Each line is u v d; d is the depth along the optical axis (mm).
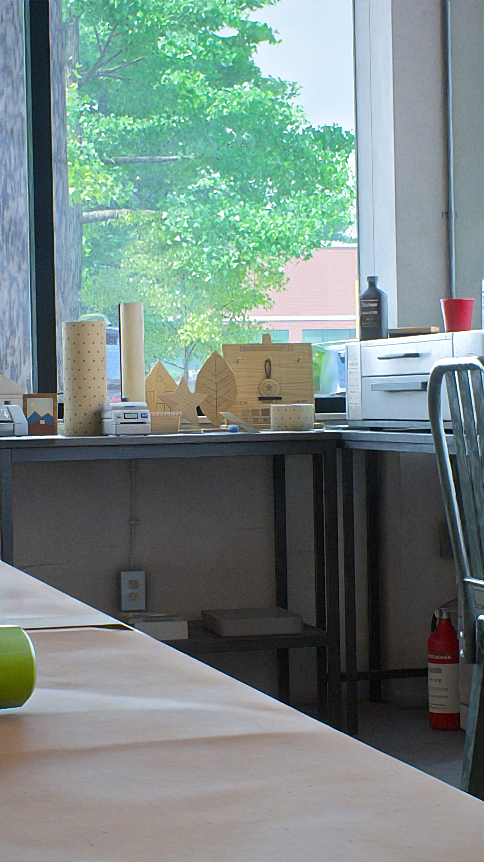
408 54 6198
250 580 6305
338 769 308
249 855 251
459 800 285
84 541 6169
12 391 5995
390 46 6198
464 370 3034
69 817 276
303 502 6346
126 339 5982
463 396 3058
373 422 5604
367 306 5783
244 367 6219
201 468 6261
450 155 6214
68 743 336
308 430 5909
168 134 32738
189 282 28847
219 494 6276
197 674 420
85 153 29120
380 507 6394
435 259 6228
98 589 6182
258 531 6310
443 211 6233
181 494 6245
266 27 45328
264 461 6312
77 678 414
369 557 6346
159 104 34631
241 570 6297
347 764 313
